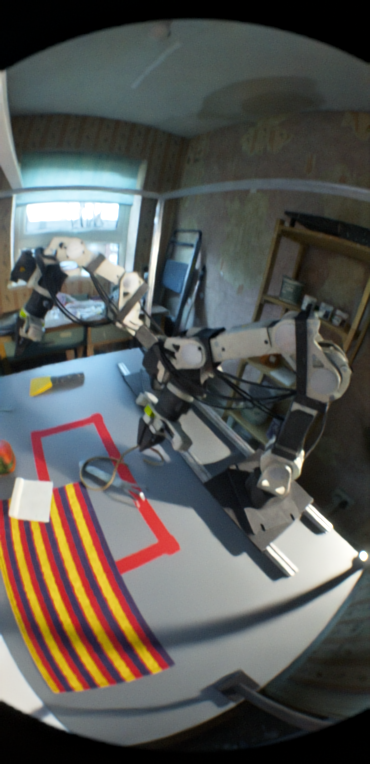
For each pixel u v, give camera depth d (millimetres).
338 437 1031
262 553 373
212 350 343
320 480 1161
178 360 370
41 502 374
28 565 257
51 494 400
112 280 443
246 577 327
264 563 353
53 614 196
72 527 355
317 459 1162
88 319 1254
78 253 357
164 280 1793
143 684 120
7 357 1042
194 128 959
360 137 374
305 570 334
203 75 327
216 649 198
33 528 323
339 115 353
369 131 313
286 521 407
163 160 1219
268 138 734
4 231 927
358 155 453
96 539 349
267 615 256
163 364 385
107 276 430
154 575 315
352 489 983
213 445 615
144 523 403
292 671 343
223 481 492
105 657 155
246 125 768
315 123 483
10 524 309
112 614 232
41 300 367
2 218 859
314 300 773
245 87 389
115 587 278
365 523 908
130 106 626
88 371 804
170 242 1647
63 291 1483
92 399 684
